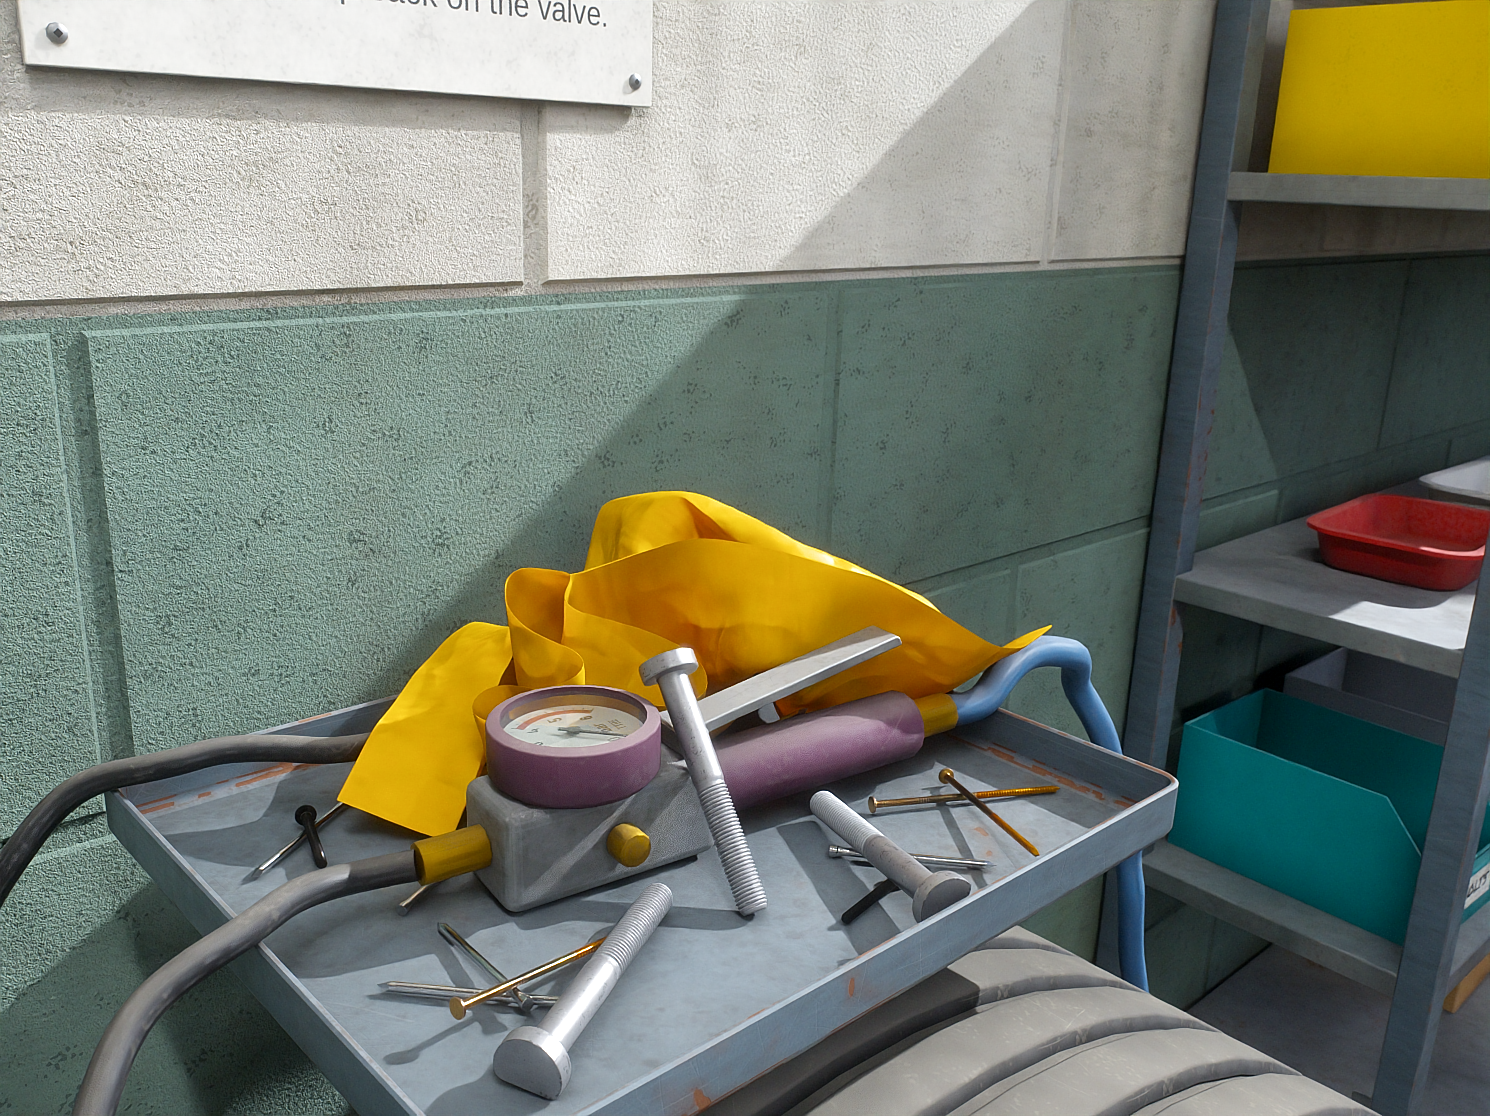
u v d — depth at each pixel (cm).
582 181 67.0
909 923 46.7
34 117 49.8
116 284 53.1
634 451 73.6
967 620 99.8
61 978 58.3
